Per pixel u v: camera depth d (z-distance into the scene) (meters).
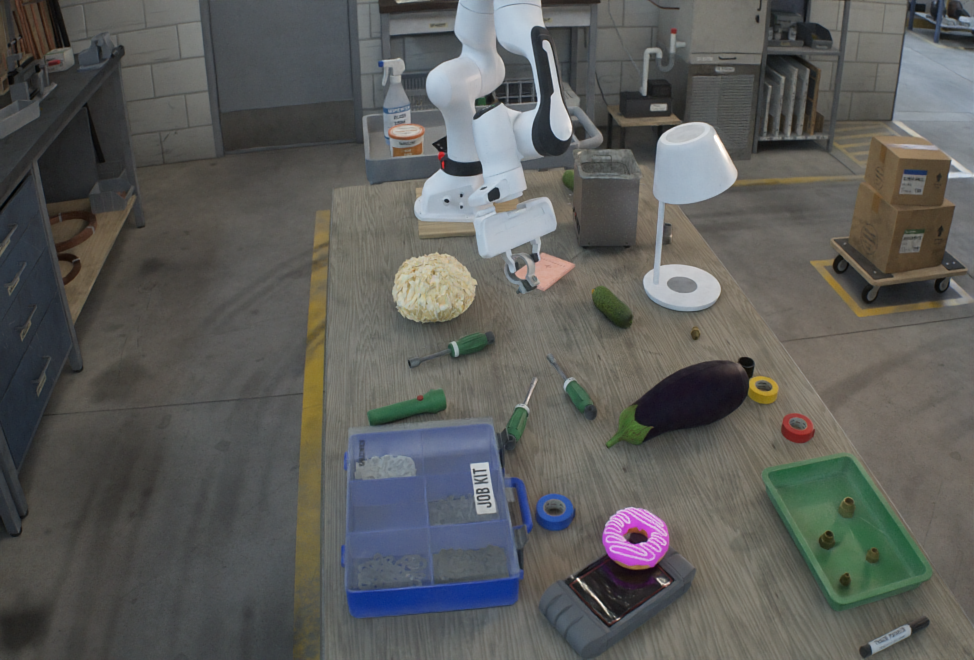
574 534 1.314
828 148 5.007
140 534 2.387
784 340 3.258
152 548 2.343
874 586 1.184
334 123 5.014
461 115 2.105
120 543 2.350
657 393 1.472
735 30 4.451
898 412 2.851
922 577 1.150
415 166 2.551
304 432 2.814
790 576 1.221
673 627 1.154
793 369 1.676
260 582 2.258
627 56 5.102
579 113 2.874
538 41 1.723
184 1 4.491
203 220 4.224
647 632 1.148
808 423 1.499
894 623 1.126
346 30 4.766
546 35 1.739
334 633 1.149
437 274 1.802
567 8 4.390
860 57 5.334
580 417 1.561
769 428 1.521
